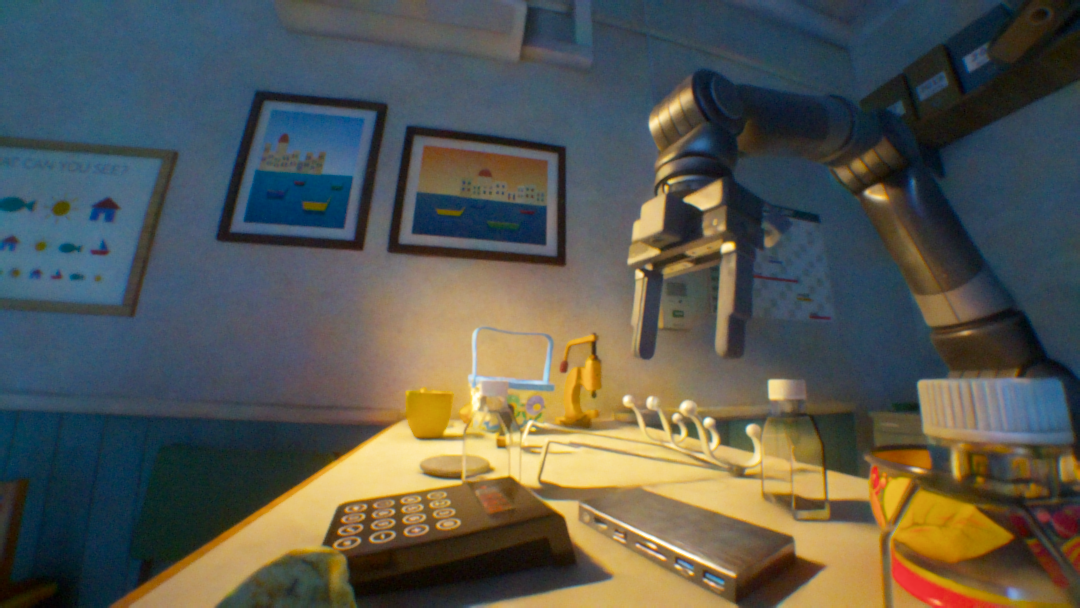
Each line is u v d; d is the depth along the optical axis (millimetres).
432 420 645
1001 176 1217
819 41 1783
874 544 215
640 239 287
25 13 901
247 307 914
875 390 1371
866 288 1470
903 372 1433
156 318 852
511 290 1096
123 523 743
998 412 79
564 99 1282
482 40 1160
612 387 1109
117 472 761
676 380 1163
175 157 931
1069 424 74
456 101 1180
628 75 1380
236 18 1058
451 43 1169
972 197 1310
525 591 180
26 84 869
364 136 1075
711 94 284
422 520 209
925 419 97
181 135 952
